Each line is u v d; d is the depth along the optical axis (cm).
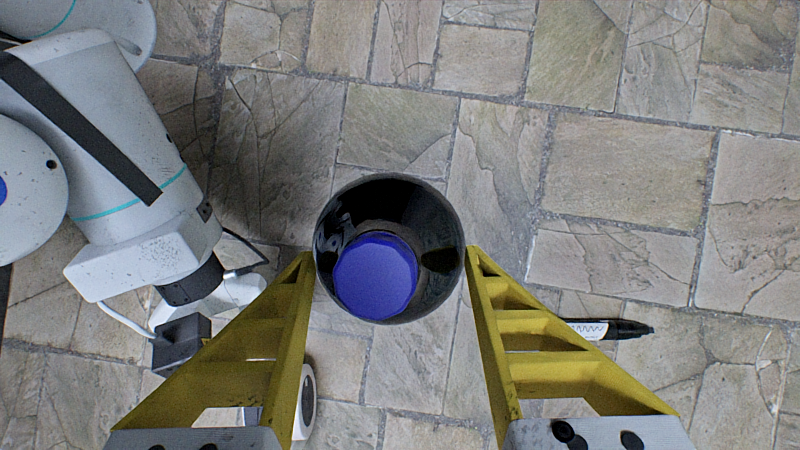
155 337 33.5
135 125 31.6
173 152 35.1
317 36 59.1
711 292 55.8
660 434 9.2
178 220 33.5
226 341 12.3
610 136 56.6
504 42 57.4
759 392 55.5
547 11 57.1
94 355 61.4
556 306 57.1
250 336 12.6
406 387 58.5
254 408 47.7
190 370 11.2
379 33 58.5
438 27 58.0
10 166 25.9
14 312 62.2
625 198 56.5
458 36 57.8
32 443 62.1
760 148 55.4
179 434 9.7
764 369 55.4
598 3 56.6
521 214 57.4
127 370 61.1
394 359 58.6
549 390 11.8
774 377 55.3
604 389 11.1
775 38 55.2
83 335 61.5
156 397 10.6
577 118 56.8
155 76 60.7
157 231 32.8
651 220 56.3
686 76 55.9
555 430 9.3
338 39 58.9
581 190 56.9
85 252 33.3
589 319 56.9
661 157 56.2
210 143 60.2
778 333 55.3
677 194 56.1
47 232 27.9
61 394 61.8
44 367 61.9
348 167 58.9
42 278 61.9
